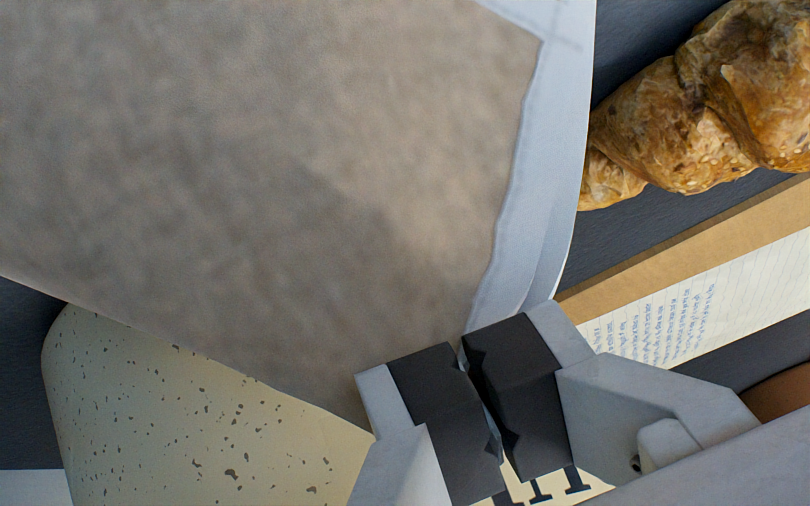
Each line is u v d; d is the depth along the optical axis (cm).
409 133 17.6
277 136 16.7
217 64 16.7
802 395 90.3
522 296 17.4
